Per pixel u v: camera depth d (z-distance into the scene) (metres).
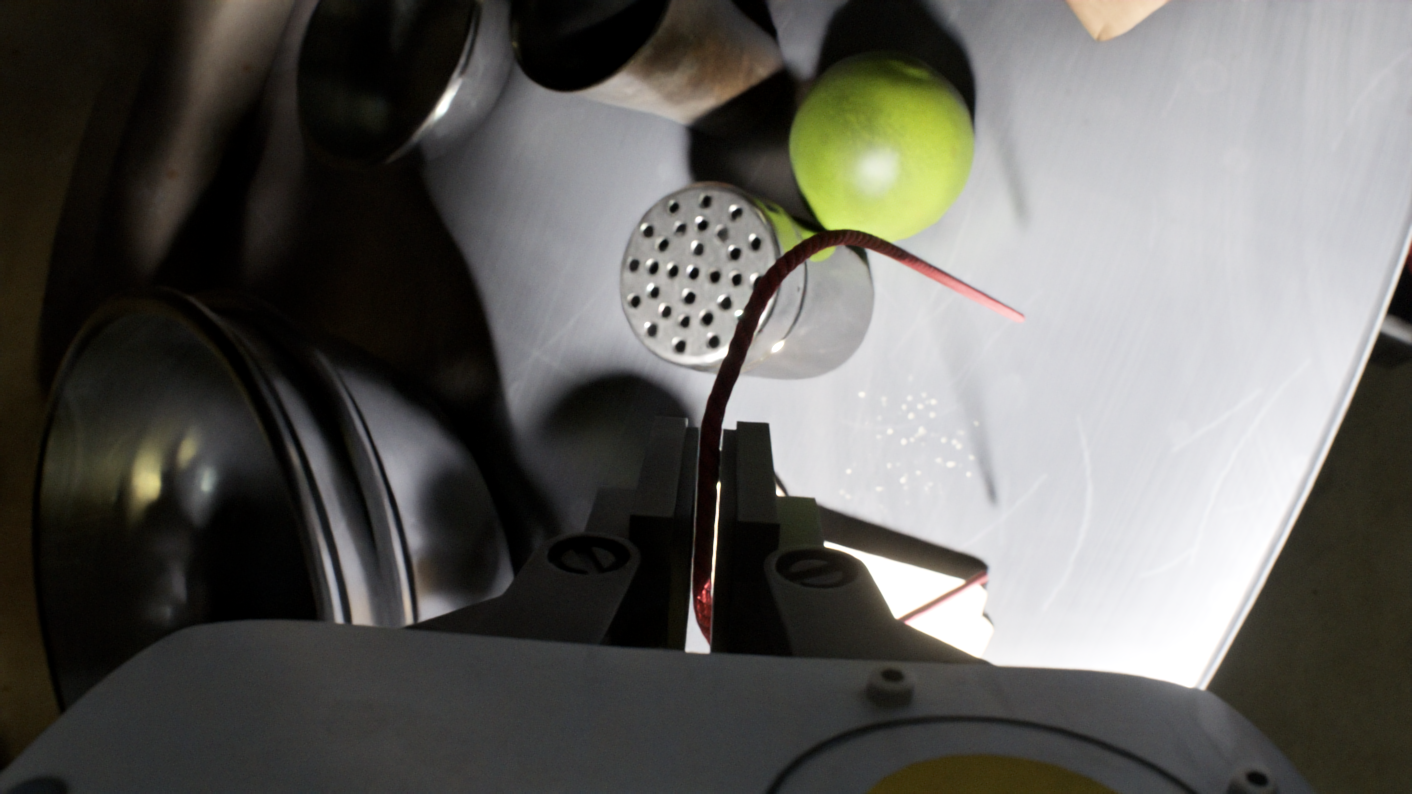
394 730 0.060
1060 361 0.344
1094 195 0.338
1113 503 0.330
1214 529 0.308
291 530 0.543
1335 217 0.286
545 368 0.485
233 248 0.665
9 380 0.595
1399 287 0.797
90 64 0.551
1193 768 0.057
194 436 0.556
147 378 0.510
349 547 0.356
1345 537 0.926
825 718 0.064
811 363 0.367
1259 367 0.302
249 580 0.570
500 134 0.513
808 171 0.338
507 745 0.059
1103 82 0.336
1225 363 0.309
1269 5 0.298
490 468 0.504
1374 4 0.275
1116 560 0.328
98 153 0.584
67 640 0.518
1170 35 0.321
